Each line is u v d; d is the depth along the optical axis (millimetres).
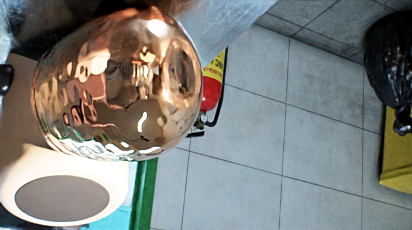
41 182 416
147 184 1784
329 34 2124
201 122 1783
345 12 1964
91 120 331
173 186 1828
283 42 2162
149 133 327
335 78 2245
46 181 416
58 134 362
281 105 2095
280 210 1996
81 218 475
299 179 2061
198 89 348
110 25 330
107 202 457
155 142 333
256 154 1999
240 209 1923
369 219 2172
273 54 2128
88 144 346
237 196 1928
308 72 2188
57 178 415
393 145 2143
